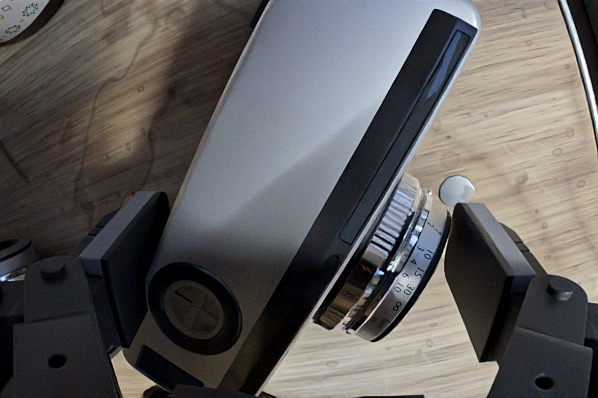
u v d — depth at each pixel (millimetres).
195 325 96
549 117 123
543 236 132
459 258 102
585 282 132
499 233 89
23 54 164
